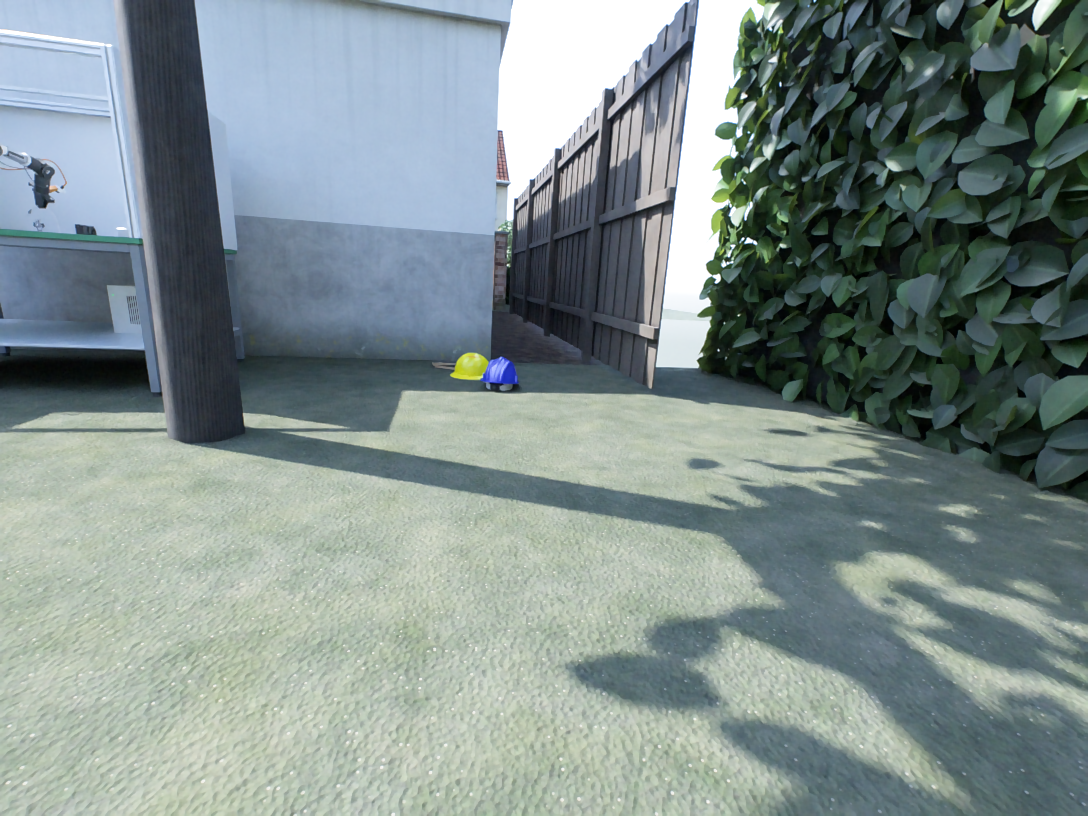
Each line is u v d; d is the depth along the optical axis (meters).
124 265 3.227
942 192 2.234
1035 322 1.882
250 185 3.242
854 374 2.689
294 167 3.262
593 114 4.205
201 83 1.582
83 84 2.947
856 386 2.698
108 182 2.913
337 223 3.396
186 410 1.729
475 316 3.737
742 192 3.698
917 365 2.379
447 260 3.594
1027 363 1.929
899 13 2.396
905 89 2.379
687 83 2.567
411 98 3.284
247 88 3.102
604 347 3.851
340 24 3.105
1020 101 2.007
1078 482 1.814
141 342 2.417
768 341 3.376
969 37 2.107
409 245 3.519
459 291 3.667
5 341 2.227
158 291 1.644
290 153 3.237
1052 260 1.849
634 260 3.244
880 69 2.530
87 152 2.857
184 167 1.565
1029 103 1.969
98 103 2.983
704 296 4.103
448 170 3.439
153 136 1.517
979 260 2.061
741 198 3.793
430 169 3.416
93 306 3.255
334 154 3.285
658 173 2.883
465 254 3.606
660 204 2.816
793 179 3.175
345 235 3.425
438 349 3.749
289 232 3.356
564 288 5.237
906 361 2.403
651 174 3.002
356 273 3.502
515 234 8.957
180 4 1.493
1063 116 1.779
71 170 2.864
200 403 1.741
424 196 3.454
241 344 3.243
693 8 2.509
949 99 2.181
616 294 3.622
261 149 3.201
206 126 1.614
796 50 3.312
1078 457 1.744
